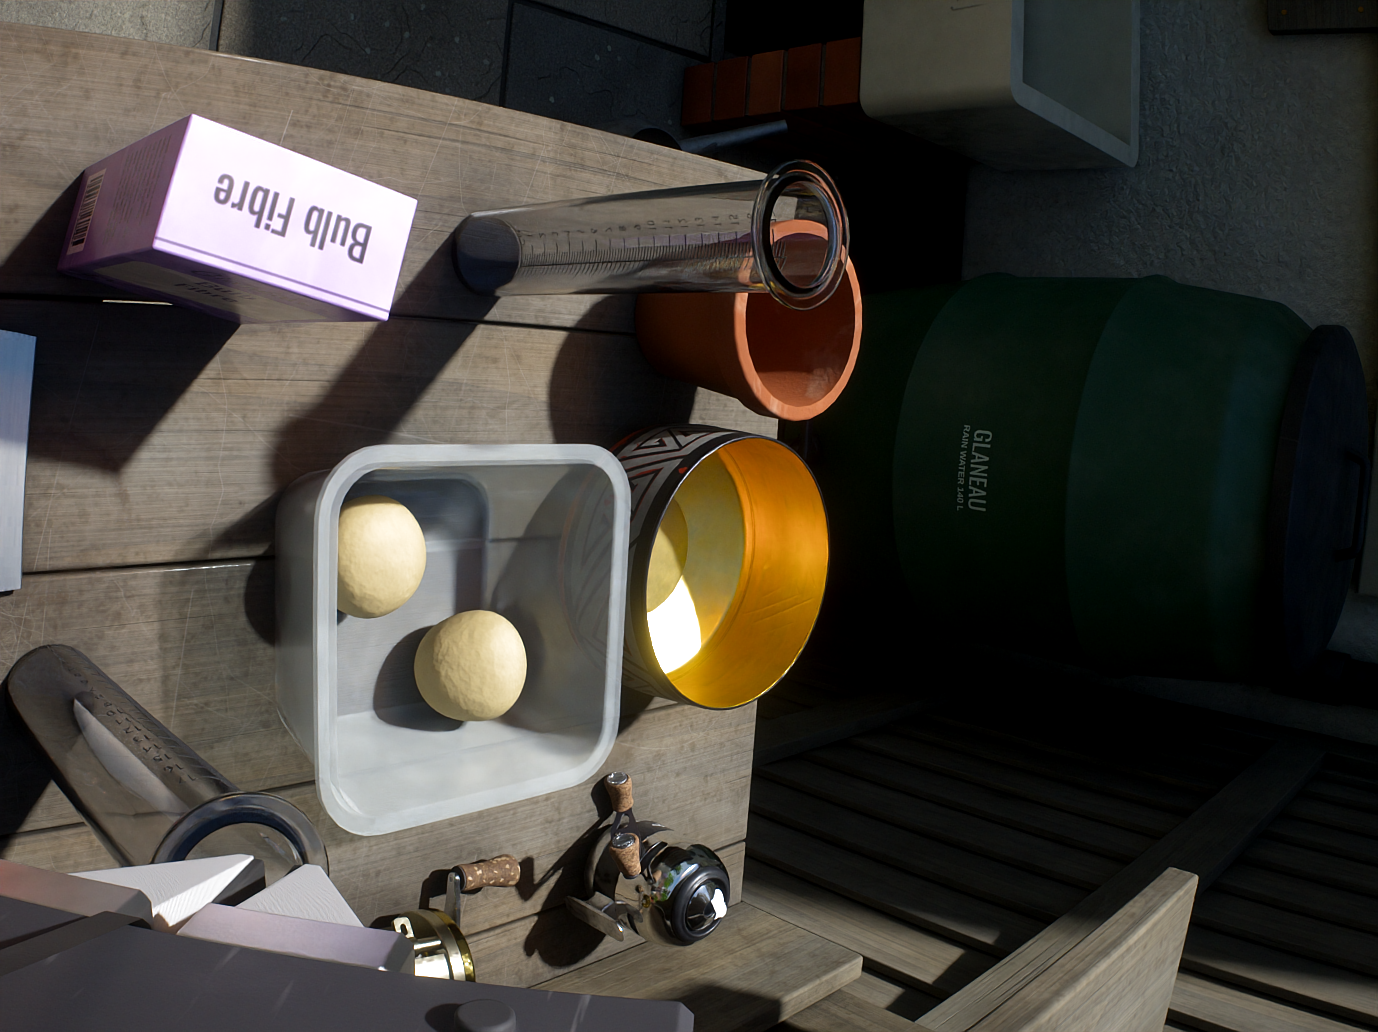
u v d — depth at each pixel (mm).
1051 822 1275
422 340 535
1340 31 1457
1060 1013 423
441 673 521
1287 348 1165
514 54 1542
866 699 1684
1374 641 1506
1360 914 996
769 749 1434
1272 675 1548
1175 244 1707
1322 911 1008
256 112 454
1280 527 1093
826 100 1585
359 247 365
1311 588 1159
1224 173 1635
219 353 460
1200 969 913
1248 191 1610
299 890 150
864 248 2127
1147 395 1182
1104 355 1228
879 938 981
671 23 1751
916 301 1490
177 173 314
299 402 492
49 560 415
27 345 390
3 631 403
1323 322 1542
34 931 106
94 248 362
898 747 1539
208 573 470
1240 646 1198
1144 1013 518
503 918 620
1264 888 1074
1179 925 533
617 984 650
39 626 414
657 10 1725
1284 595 1112
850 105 1569
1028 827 1258
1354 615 1528
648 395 650
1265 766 1411
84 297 417
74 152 397
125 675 445
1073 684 1827
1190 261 1691
